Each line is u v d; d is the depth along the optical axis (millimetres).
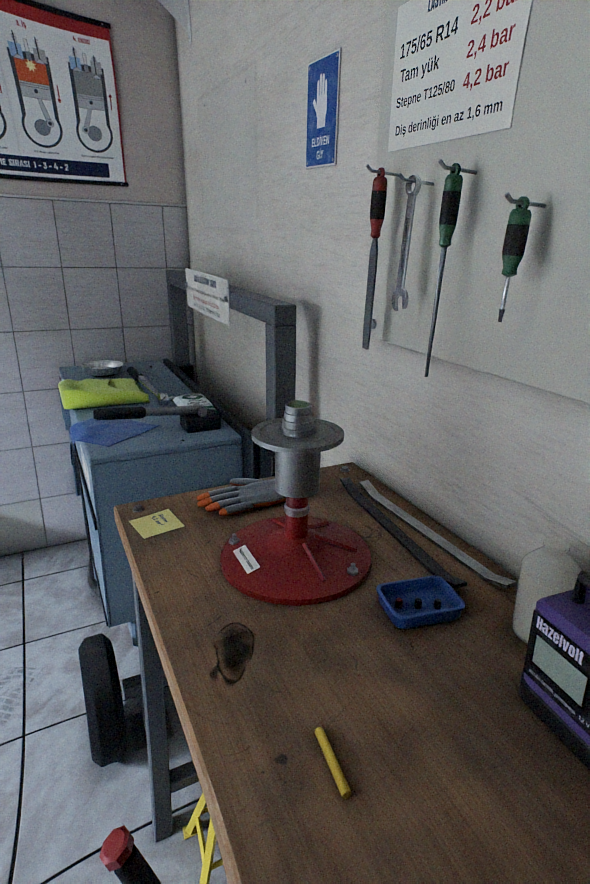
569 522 797
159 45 2109
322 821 523
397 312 1067
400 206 1020
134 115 2138
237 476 1585
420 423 1073
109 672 1420
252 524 1005
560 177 722
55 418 2348
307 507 885
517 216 724
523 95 758
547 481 821
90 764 1517
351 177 1182
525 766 583
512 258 740
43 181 2075
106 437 1518
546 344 771
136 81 2109
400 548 963
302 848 502
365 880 483
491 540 943
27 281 2149
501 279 828
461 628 775
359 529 1019
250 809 532
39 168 2054
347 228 1221
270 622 775
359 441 1293
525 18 745
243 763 575
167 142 2214
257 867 489
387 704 649
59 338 2259
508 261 743
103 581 1507
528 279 785
